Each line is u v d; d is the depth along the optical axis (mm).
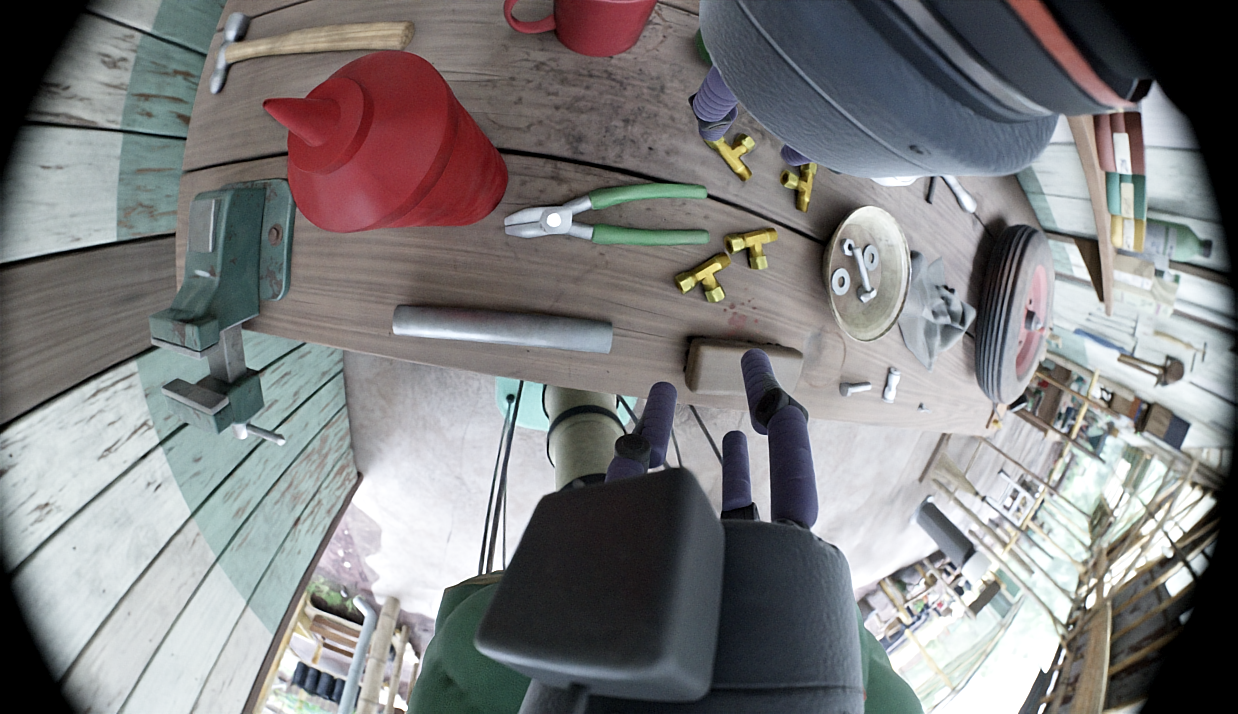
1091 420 1772
